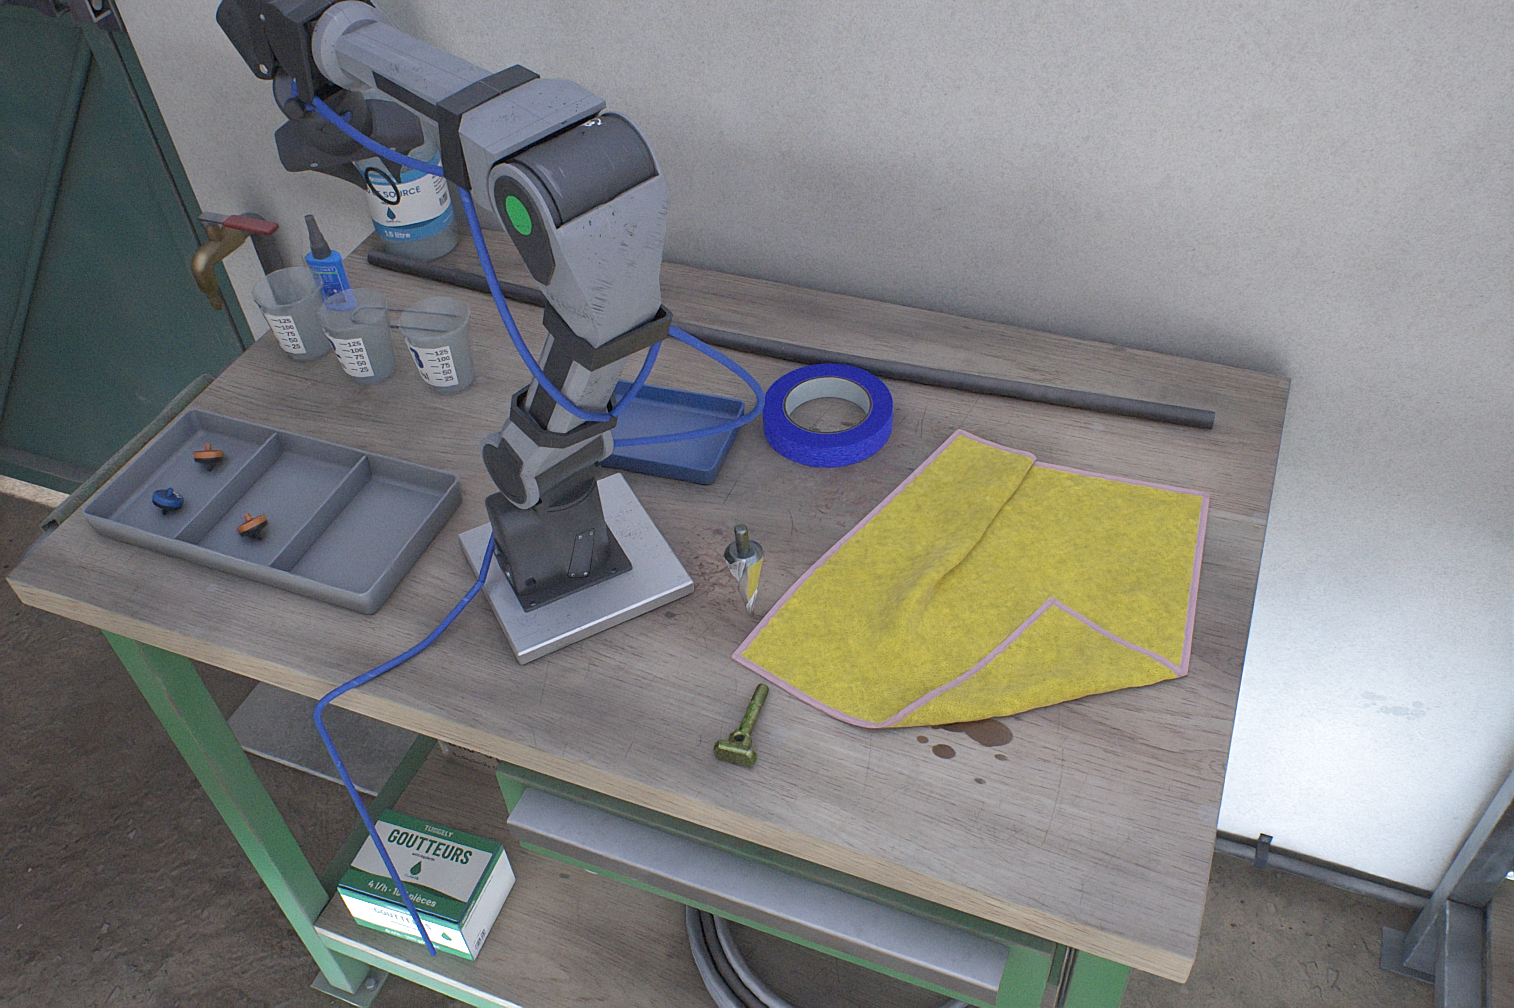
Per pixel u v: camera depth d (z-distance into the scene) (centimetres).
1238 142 108.7
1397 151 104.2
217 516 113.4
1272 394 118.1
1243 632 98.7
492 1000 148.8
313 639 103.6
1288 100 104.7
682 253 140.4
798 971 147.8
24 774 198.3
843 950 93.3
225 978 172.5
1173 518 107.4
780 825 89.1
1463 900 150.6
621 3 122.1
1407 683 143.0
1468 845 148.0
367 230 157.0
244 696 206.6
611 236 72.6
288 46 85.5
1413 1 96.3
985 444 114.8
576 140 71.5
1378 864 166.1
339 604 105.4
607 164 71.5
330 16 82.6
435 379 123.1
